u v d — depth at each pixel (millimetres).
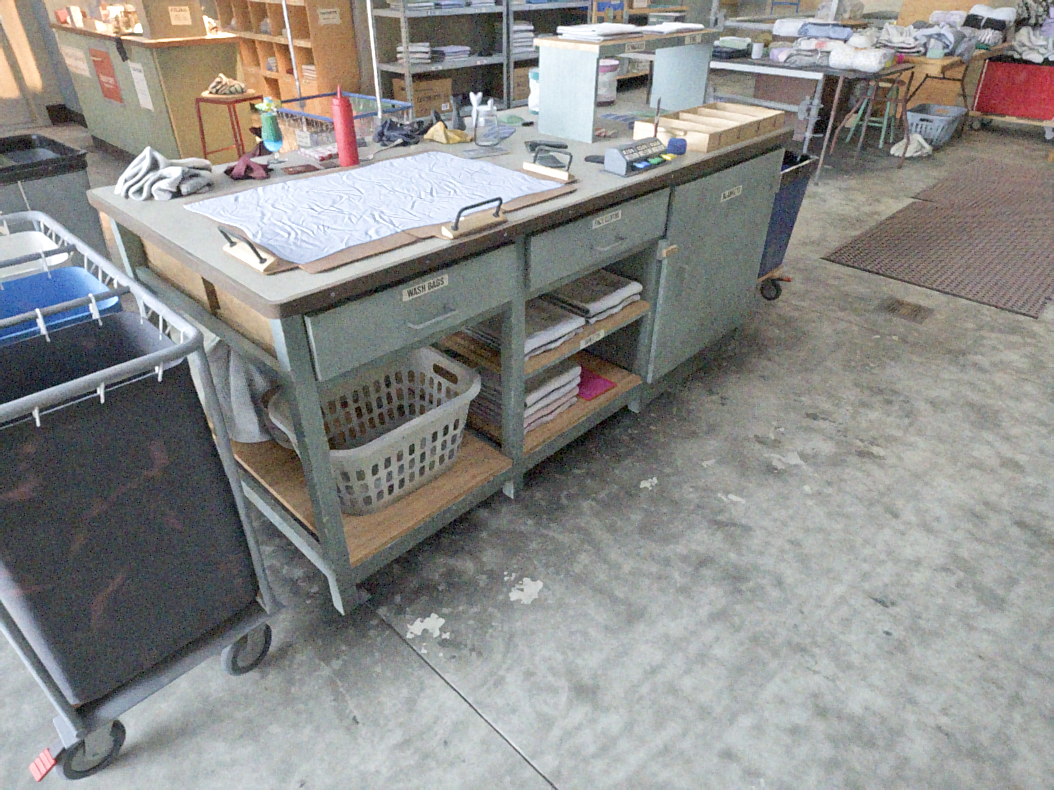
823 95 5800
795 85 5744
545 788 1297
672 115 2261
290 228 1419
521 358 1745
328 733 1387
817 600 1679
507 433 1870
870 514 1940
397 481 1709
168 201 1599
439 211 1519
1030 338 2844
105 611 1164
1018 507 1967
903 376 2581
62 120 6368
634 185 1749
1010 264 3516
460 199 1594
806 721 1413
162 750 1355
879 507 1965
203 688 1470
